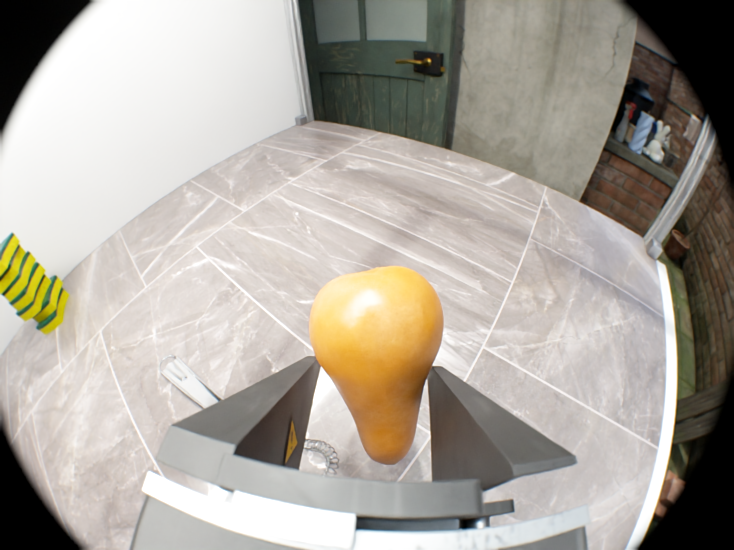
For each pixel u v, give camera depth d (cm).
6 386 21.3
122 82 33.1
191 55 41.5
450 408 9.5
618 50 42.7
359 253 37.4
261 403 7.3
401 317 10.3
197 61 43.5
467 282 33.1
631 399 20.0
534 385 23.7
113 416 22.5
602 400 21.0
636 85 64.4
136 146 43.6
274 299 33.1
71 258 40.3
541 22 55.3
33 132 21.8
